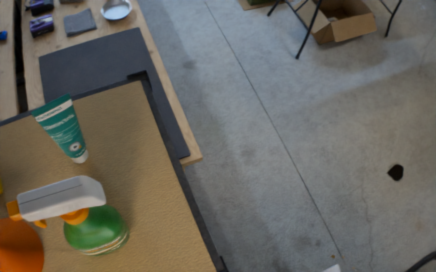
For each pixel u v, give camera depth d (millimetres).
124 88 621
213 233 1991
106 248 451
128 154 564
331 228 2088
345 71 2692
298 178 2218
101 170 545
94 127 578
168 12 2745
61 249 478
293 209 2118
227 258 1933
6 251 404
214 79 2488
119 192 533
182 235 516
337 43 2827
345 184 2238
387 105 2595
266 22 2824
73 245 406
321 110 2484
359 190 2230
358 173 2288
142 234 508
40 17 1480
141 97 617
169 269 490
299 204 2137
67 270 465
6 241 412
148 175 553
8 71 1286
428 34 3123
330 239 2054
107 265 479
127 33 1558
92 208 388
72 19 1563
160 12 2735
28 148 543
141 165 559
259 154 2262
